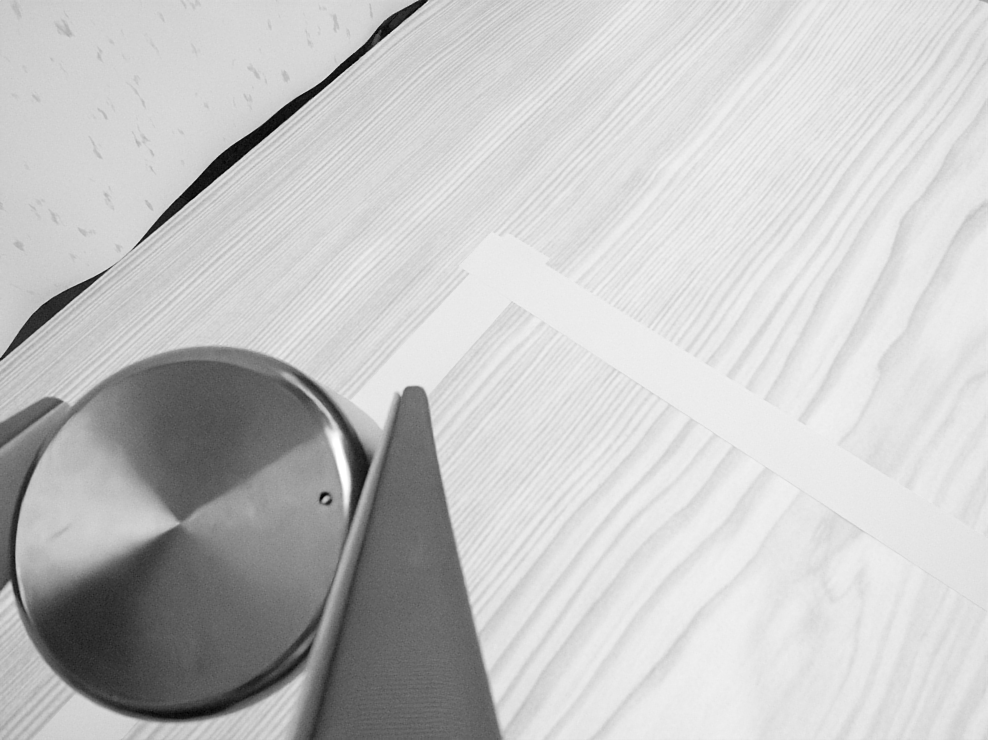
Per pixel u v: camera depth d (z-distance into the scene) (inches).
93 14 13.19
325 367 14.53
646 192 16.17
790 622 11.72
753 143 16.66
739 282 14.88
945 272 14.69
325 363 14.57
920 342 13.98
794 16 18.64
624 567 12.30
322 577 3.07
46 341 15.25
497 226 15.97
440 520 2.63
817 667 11.39
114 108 14.43
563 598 12.12
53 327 15.41
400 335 14.78
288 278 15.64
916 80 17.29
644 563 12.31
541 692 11.46
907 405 13.38
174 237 16.39
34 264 14.91
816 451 13.05
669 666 11.52
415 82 18.33
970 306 14.29
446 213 16.23
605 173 16.51
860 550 12.19
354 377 14.38
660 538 12.50
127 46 14.08
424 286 15.32
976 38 17.84
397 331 14.83
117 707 3.01
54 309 43.07
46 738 11.58
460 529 12.79
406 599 2.19
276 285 15.57
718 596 11.98
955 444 12.97
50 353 15.10
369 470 3.29
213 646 3.03
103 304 15.62
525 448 13.44
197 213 16.69
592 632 11.84
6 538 3.25
